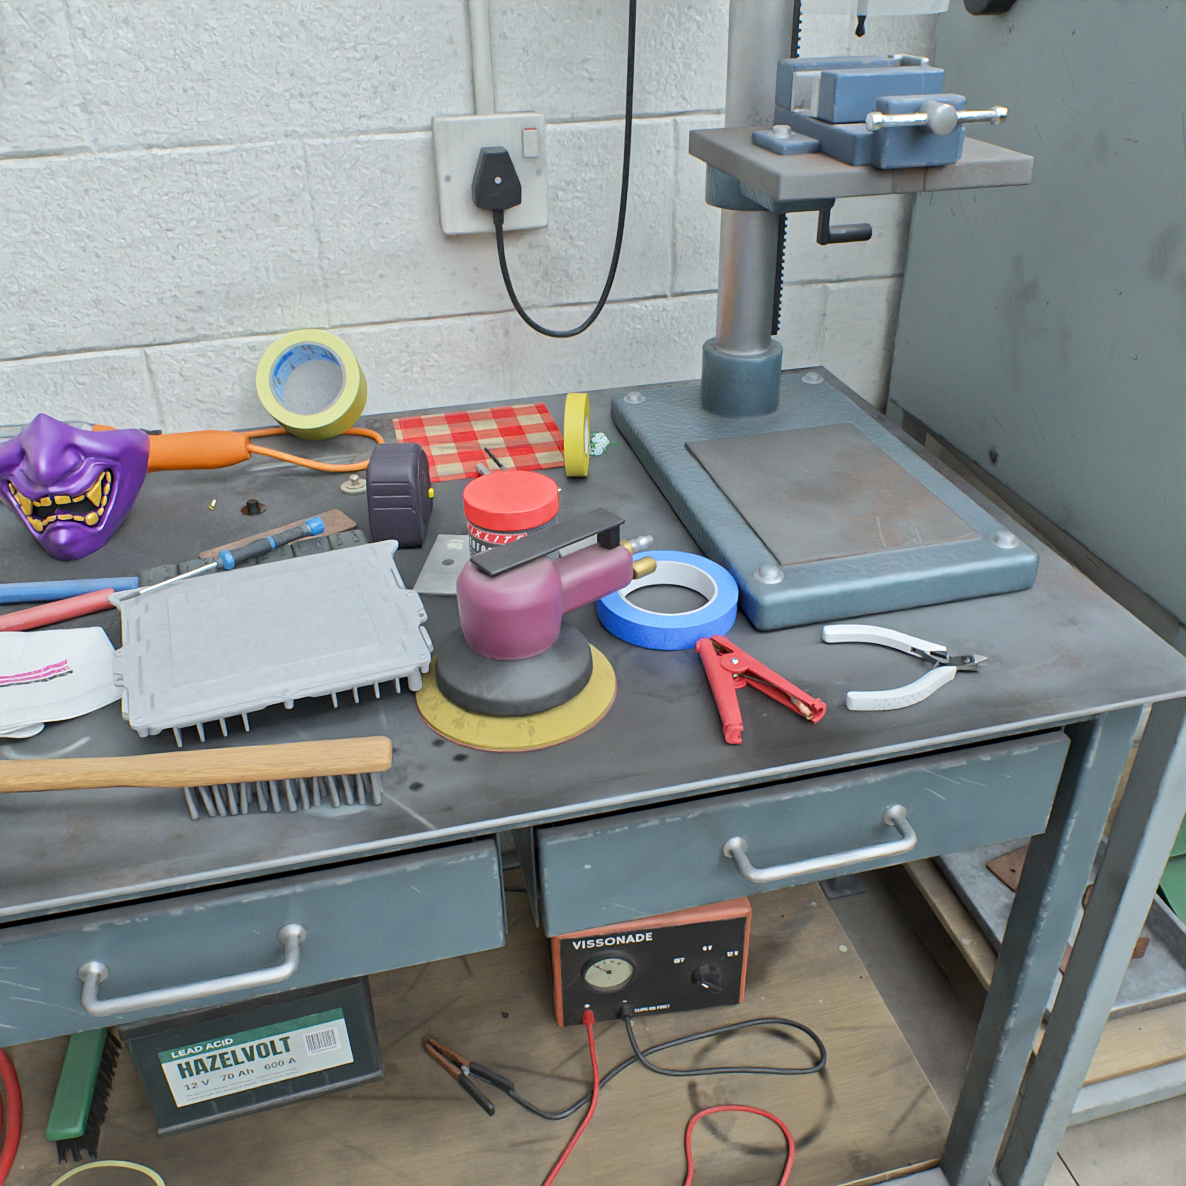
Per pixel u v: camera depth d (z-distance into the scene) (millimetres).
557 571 751
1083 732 838
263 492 1084
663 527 1005
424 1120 1251
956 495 972
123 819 686
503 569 723
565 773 716
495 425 1213
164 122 1060
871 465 1021
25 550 990
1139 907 1070
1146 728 986
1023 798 850
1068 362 1021
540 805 690
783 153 794
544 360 1284
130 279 1127
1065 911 936
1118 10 890
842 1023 1351
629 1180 1186
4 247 1082
